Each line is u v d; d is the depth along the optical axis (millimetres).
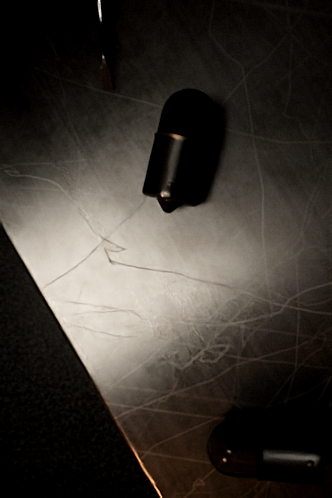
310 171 169
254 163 170
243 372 172
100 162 175
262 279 171
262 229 171
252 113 170
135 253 174
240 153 171
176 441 174
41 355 1085
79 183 175
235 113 170
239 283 172
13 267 1086
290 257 170
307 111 169
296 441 157
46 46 175
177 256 173
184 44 171
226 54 170
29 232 177
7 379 1092
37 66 176
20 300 1086
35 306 1084
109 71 170
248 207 171
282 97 169
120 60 173
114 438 1075
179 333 174
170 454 175
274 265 170
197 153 158
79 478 1084
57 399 1084
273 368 171
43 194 177
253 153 170
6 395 1093
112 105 174
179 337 174
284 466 156
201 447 174
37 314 1084
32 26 176
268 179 170
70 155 175
